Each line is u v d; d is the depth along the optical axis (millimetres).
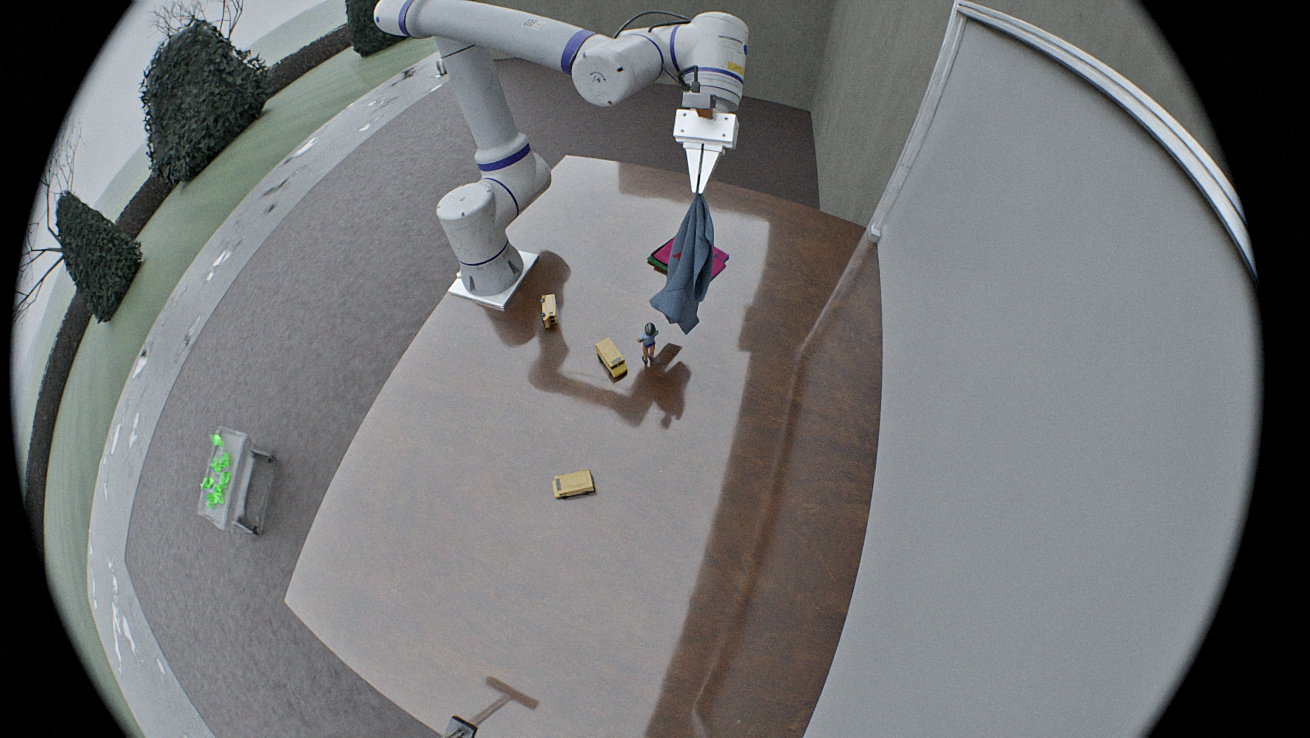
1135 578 86
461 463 848
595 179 1378
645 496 812
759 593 700
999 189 465
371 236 2484
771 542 752
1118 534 134
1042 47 197
